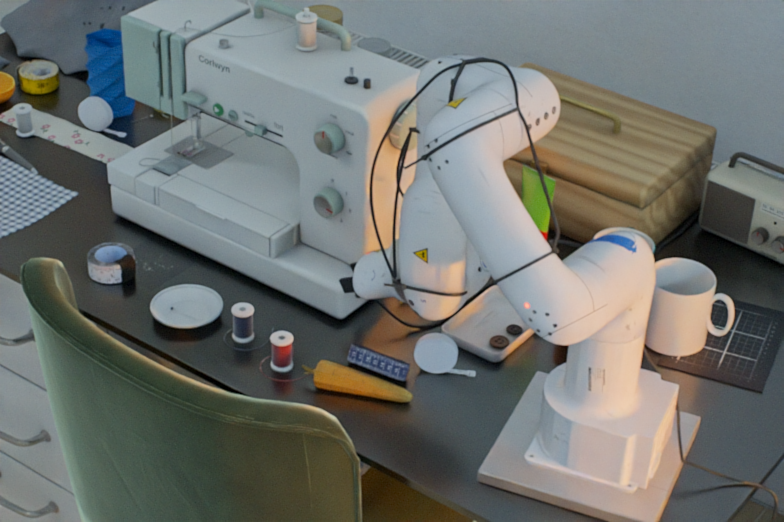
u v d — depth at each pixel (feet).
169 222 7.012
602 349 5.581
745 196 7.081
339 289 6.549
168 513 6.083
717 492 5.868
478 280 5.970
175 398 5.599
